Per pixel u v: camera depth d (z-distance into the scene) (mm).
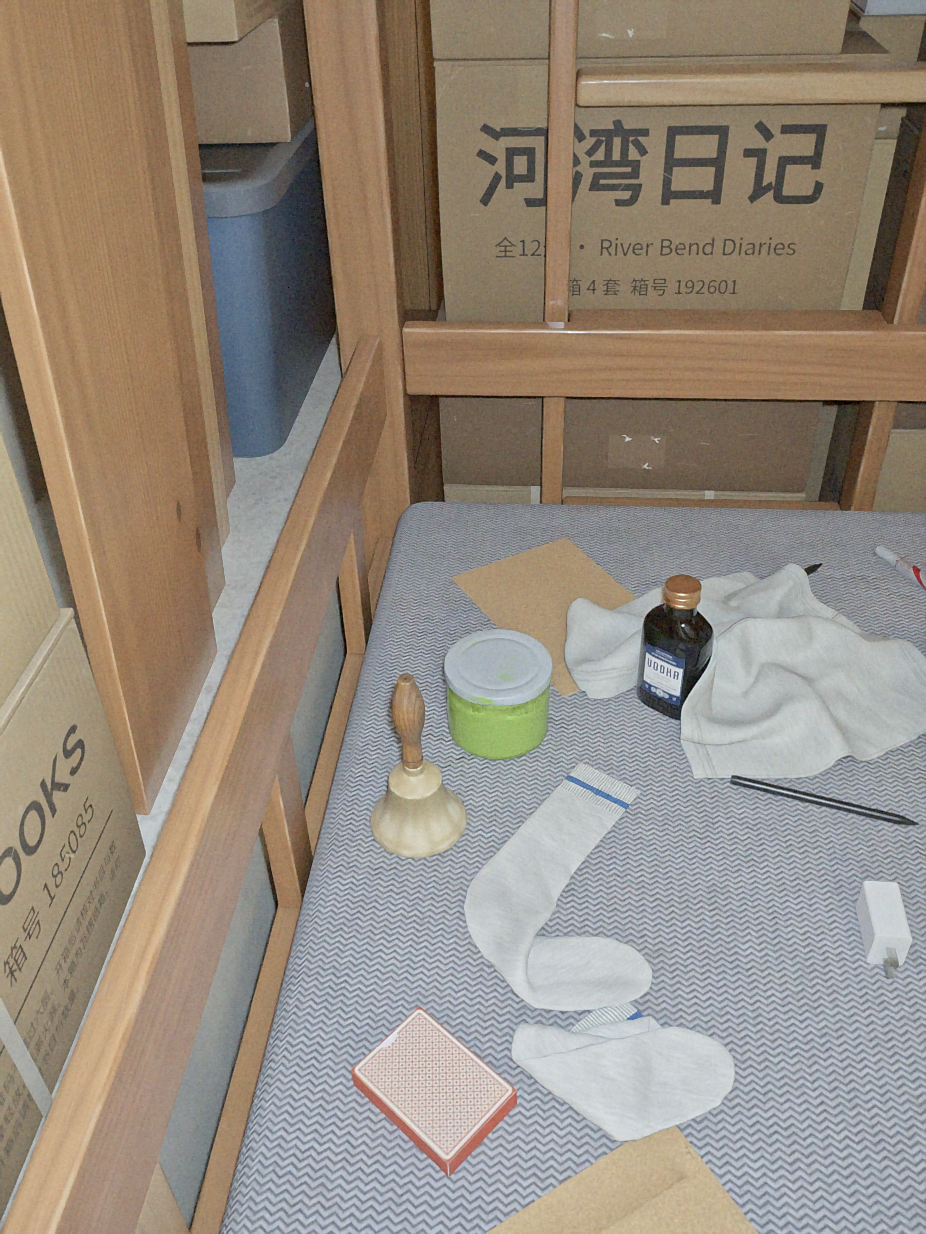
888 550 1180
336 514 1009
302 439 1239
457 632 1112
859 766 945
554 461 1373
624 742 978
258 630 800
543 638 1098
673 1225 651
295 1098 724
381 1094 704
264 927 1082
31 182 534
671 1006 768
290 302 1194
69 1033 641
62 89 559
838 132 1188
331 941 821
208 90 1079
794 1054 737
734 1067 729
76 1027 651
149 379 718
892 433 1398
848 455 1531
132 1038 551
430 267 2621
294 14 1095
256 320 1101
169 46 808
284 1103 721
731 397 1247
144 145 726
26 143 526
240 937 999
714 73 1091
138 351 695
